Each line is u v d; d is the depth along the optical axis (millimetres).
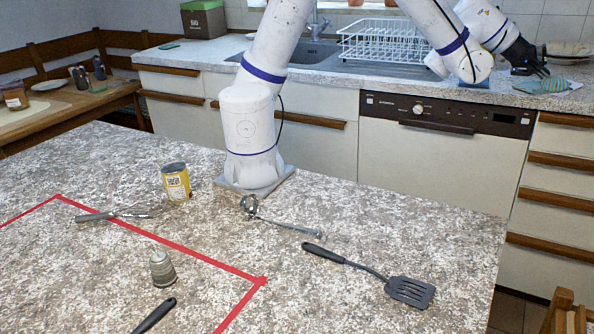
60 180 1399
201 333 814
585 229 1369
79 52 2887
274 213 1152
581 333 764
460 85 1356
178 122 2168
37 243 1101
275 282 921
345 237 1041
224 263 986
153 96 2117
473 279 891
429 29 1091
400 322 806
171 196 1213
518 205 1446
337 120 1650
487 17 1204
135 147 1591
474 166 1460
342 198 1195
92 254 1047
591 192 1305
